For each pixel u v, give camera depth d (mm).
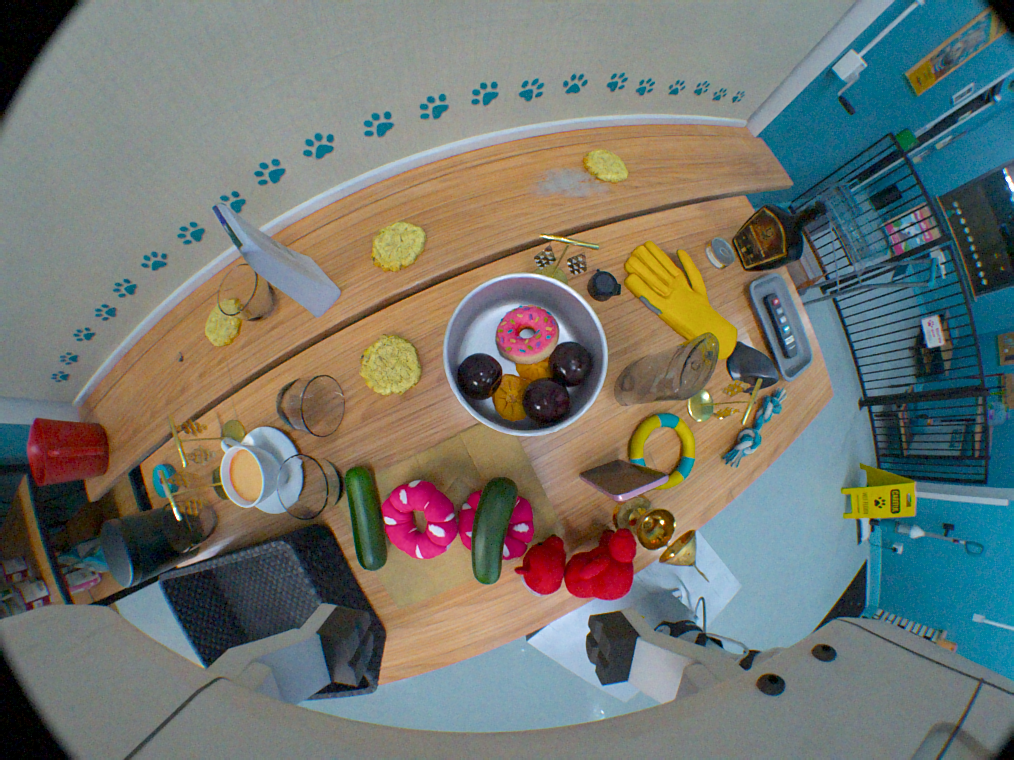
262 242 267
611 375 481
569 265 414
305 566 278
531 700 1084
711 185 584
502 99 403
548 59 343
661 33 315
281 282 298
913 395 1183
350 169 402
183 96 120
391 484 407
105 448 281
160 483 305
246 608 327
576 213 509
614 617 76
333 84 244
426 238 458
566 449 457
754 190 628
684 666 53
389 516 368
